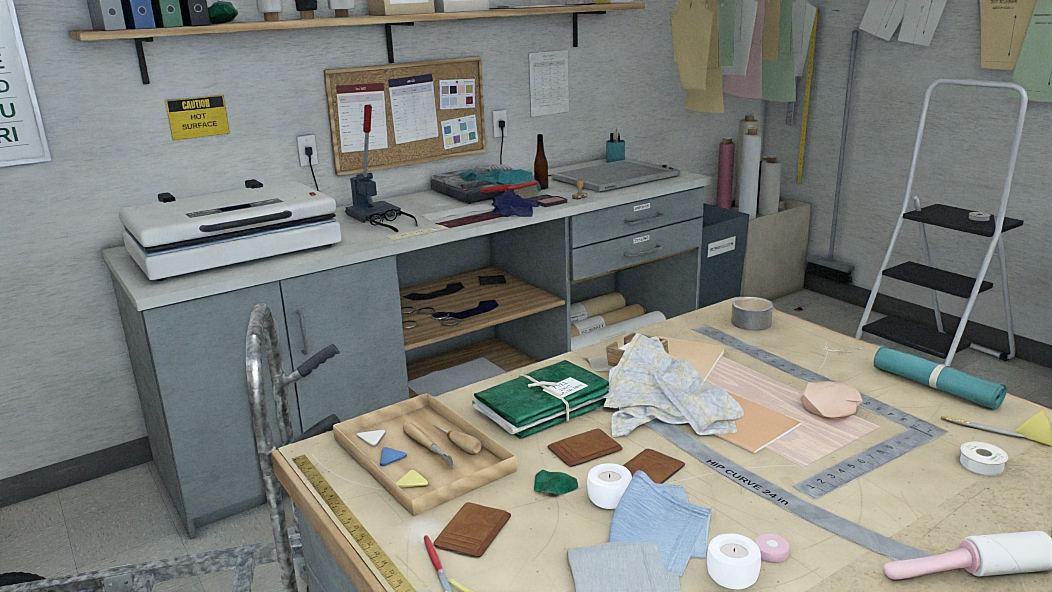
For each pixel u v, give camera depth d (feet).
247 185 9.659
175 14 8.370
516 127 12.086
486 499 4.273
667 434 4.812
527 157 12.346
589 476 4.190
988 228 10.593
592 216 10.660
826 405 4.857
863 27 12.938
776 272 14.558
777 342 5.987
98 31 8.031
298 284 8.602
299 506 4.500
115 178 9.219
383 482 4.391
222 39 9.455
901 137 12.982
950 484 4.258
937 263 12.963
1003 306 12.248
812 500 4.169
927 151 12.679
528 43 11.805
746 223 13.507
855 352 5.784
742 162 13.754
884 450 4.571
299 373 6.866
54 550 8.684
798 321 6.339
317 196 8.996
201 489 8.618
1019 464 4.408
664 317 12.614
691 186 11.508
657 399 4.990
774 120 14.959
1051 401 10.939
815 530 3.942
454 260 11.971
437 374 11.571
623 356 5.387
